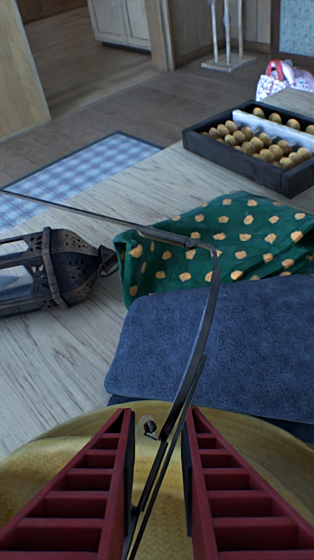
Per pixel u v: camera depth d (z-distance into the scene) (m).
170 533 0.179
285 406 0.283
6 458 0.208
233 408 0.296
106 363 0.378
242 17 3.279
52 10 5.472
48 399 0.359
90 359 0.384
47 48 4.292
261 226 0.434
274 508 0.087
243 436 0.304
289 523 0.079
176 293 0.362
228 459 0.105
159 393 0.311
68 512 0.088
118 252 0.407
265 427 0.298
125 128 2.593
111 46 3.973
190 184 0.577
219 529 0.079
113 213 0.550
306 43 2.690
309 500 0.272
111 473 0.096
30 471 0.207
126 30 3.623
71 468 0.098
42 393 0.364
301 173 0.508
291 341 0.309
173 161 0.630
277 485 0.179
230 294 0.346
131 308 0.360
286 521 0.080
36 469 0.207
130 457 0.110
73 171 2.266
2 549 0.075
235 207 0.459
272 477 0.184
